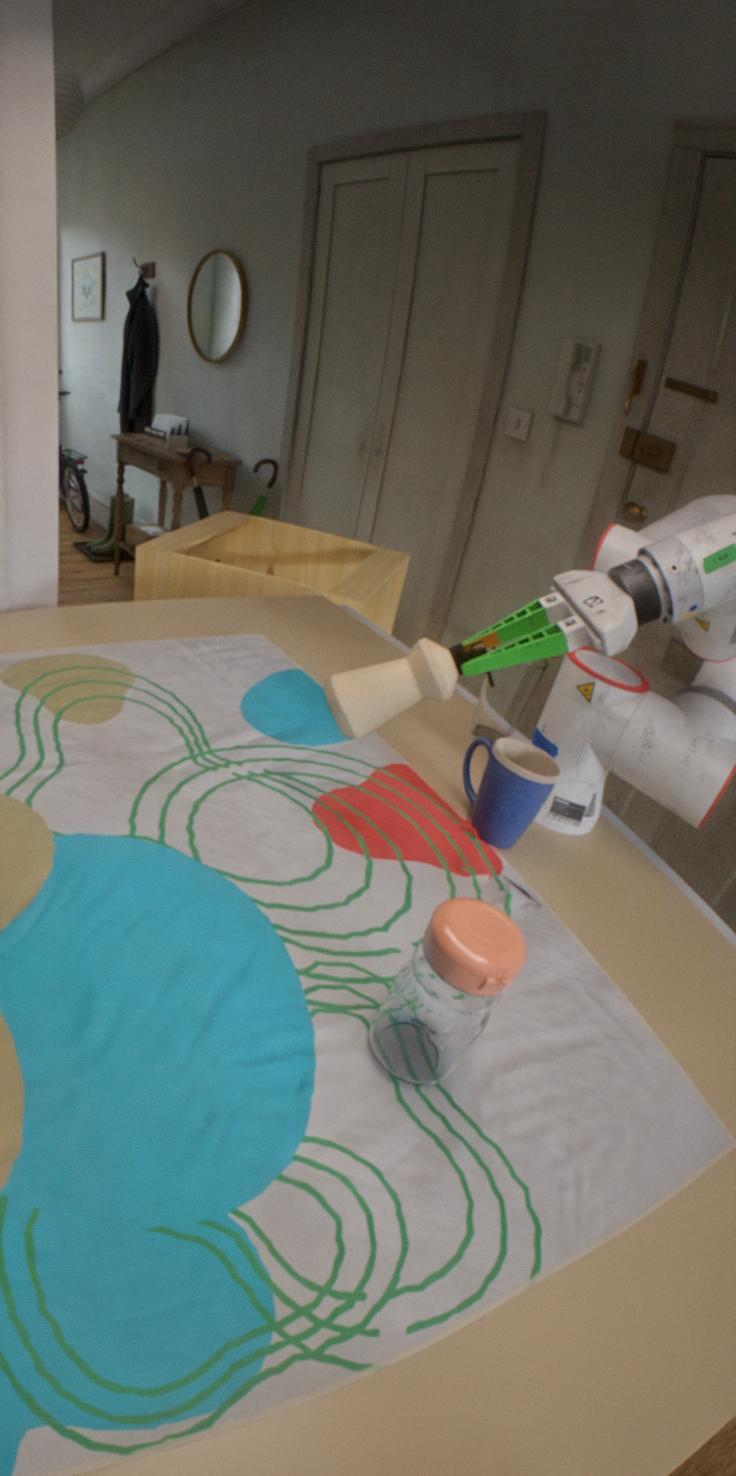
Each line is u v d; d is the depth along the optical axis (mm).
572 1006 587
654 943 638
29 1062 582
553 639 534
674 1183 444
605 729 673
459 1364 383
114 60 2254
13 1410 393
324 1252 453
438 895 703
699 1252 399
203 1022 603
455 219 1295
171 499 3558
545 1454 327
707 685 604
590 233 957
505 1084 535
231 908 699
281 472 2547
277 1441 367
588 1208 445
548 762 704
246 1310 430
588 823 765
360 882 721
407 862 742
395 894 706
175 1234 473
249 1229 471
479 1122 513
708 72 465
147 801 828
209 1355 411
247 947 662
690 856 1313
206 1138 526
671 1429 314
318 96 1450
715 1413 311
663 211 754
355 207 1602
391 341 1743
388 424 1913
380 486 2064
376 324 1769
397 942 658
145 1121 539
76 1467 366
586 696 678
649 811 1405
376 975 630
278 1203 483
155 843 773
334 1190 486
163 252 2761
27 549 1304
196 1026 601
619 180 809
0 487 1186
